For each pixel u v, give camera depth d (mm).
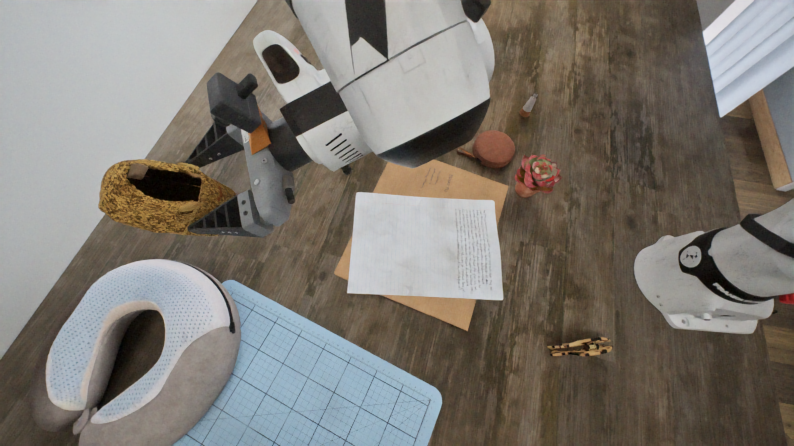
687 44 893
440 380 528
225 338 473
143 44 615
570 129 754
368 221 632
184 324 450
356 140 276
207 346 453
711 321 572
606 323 574
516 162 711
